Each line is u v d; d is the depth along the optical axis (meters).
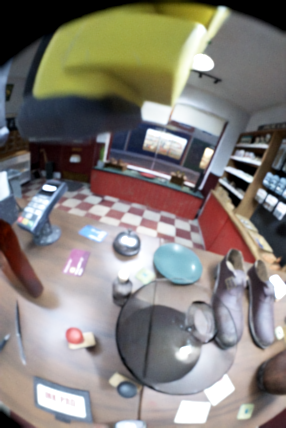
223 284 0.328
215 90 1.381
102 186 2.446
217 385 0.154
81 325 0.192
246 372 0.178
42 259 0.255
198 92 1.551
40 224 0.240
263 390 0.120
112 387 0.121
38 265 0.238
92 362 0.146
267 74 0.429
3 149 0.948
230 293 0.296
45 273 0.234
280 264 0.945
